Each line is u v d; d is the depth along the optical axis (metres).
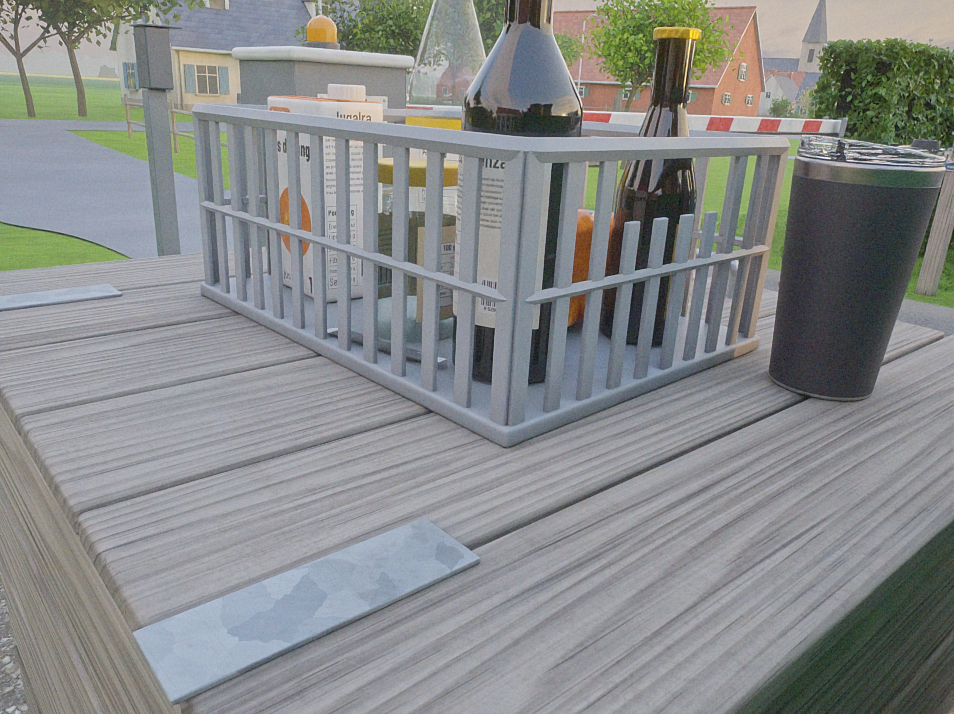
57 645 0.524
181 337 0.572
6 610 1.466
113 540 0.319
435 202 0.424
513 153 0.371
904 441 0.455
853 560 0.332
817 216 0.480
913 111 4.841
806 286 0.498
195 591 0.290
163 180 3.226
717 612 0.293
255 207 0.582
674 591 0.304
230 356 0.538
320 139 0.499
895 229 0.463
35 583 0.559
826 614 0.295
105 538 0.320
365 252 0.484
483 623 0.280
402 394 0.481
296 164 0.526
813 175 0.478
